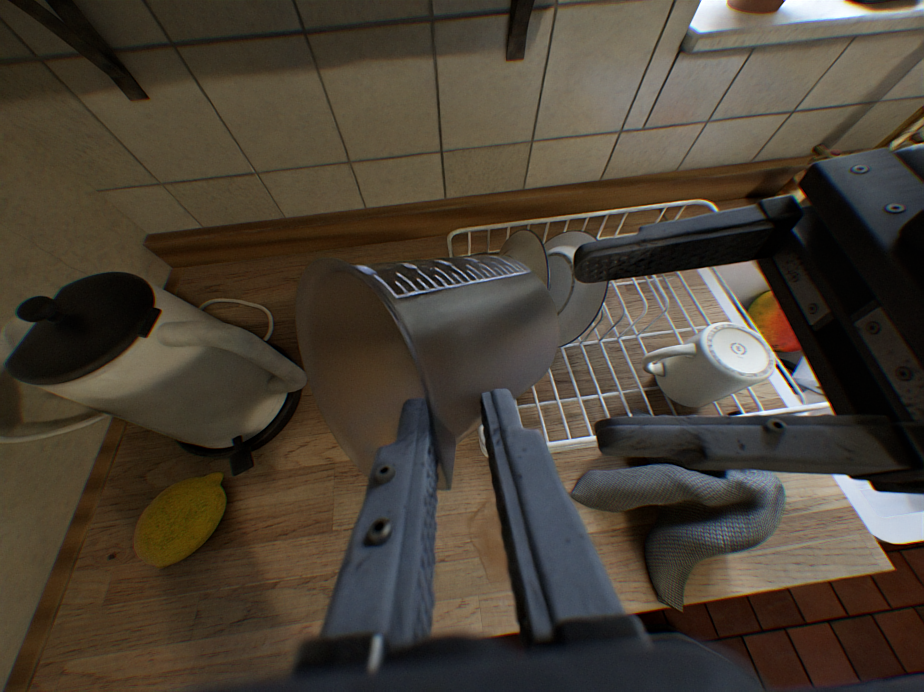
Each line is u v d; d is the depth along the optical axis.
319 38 0.356
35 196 0.399
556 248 0.406
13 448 0.349
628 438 0.100
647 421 0.101
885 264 0.090
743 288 0.676
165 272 0.575
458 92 0.420
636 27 0.384
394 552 0.055
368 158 0.483
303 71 0.379
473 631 0.325
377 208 0.555
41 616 0.344
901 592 1.021
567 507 0.060
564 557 0.051
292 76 0.382
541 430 0.420
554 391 0.422
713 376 0.339
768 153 0.570
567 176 0.557
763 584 0.335
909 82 0.489
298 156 0.466
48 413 0.383
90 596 0.351
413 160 0.495
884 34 0.427
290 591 0.347
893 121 0.546
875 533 0.361
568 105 0.453
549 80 0.422
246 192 0.505
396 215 0.549
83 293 0.271
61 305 0.266
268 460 0.414
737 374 0.324
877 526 0.364
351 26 0.352
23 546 0.347
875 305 0.094
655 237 0.132
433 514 0.076
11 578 0.335
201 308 0.534
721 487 0.295
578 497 0.377
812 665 0.948
